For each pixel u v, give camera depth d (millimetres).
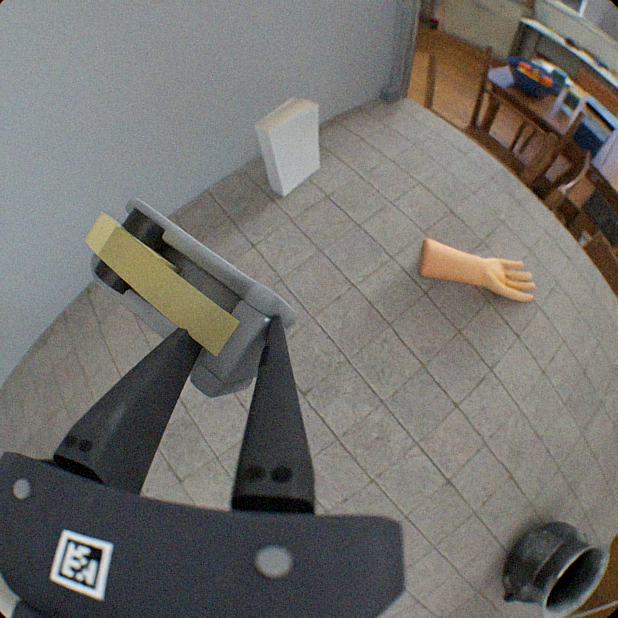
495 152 935
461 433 436
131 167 458
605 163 651
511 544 347
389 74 642
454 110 1753
